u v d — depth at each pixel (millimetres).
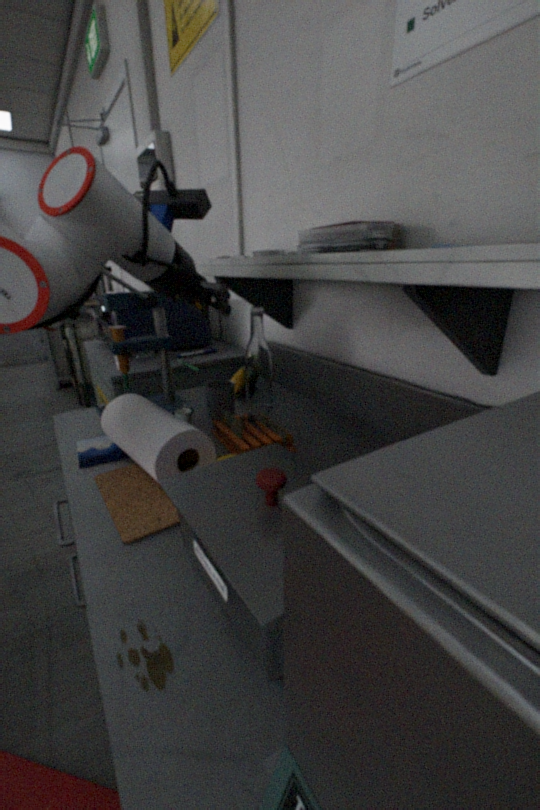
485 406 614
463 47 528
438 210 612
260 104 950
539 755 69
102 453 711
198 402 964
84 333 2898
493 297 517
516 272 289
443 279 341
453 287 465
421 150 615
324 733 147
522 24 469
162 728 288
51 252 373
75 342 2918
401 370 746
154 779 259
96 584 420
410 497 120
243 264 647
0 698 1111
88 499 573
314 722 153
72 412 918
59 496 2085
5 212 4496
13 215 4542
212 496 405
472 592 86
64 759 970
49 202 391
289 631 155
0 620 1358
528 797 73
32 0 2104
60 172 394
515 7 469
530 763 71
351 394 835
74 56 2464
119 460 686
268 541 338
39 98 3323
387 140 665
